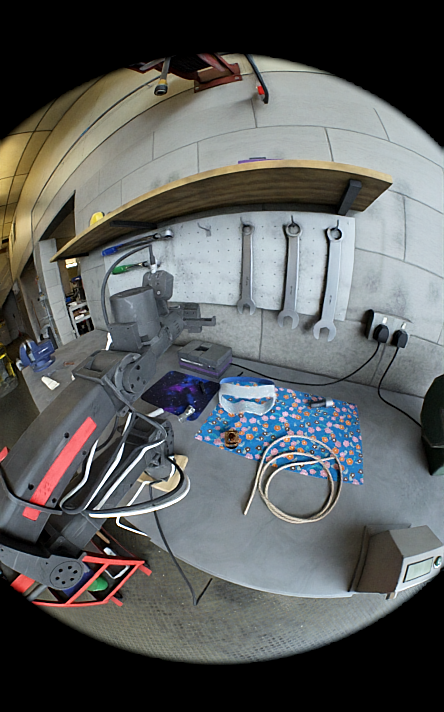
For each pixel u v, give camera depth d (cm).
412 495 16.9
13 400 162.7
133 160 44.7
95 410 14.9
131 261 72.4
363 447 33.0
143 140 36.8
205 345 67.9
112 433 24.7
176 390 57.0
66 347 94.3
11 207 121.5
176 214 51.1
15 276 284.2
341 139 16.9
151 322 22.7
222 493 29.3
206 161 38.7
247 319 64.6
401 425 34.7
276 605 27.7
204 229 49.8
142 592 34.5
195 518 24.7
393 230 27.1
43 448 9.1
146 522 23.2
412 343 38.3
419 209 17.4
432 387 23.4
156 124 30.1
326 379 58.1
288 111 15.9
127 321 20.8
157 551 62.0
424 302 30.8
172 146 37.3
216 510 26.2
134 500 26.9
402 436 31.6
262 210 43.2
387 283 36.1
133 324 20.2
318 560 14.4
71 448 11.7
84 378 16.4
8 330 427.4
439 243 18.4
